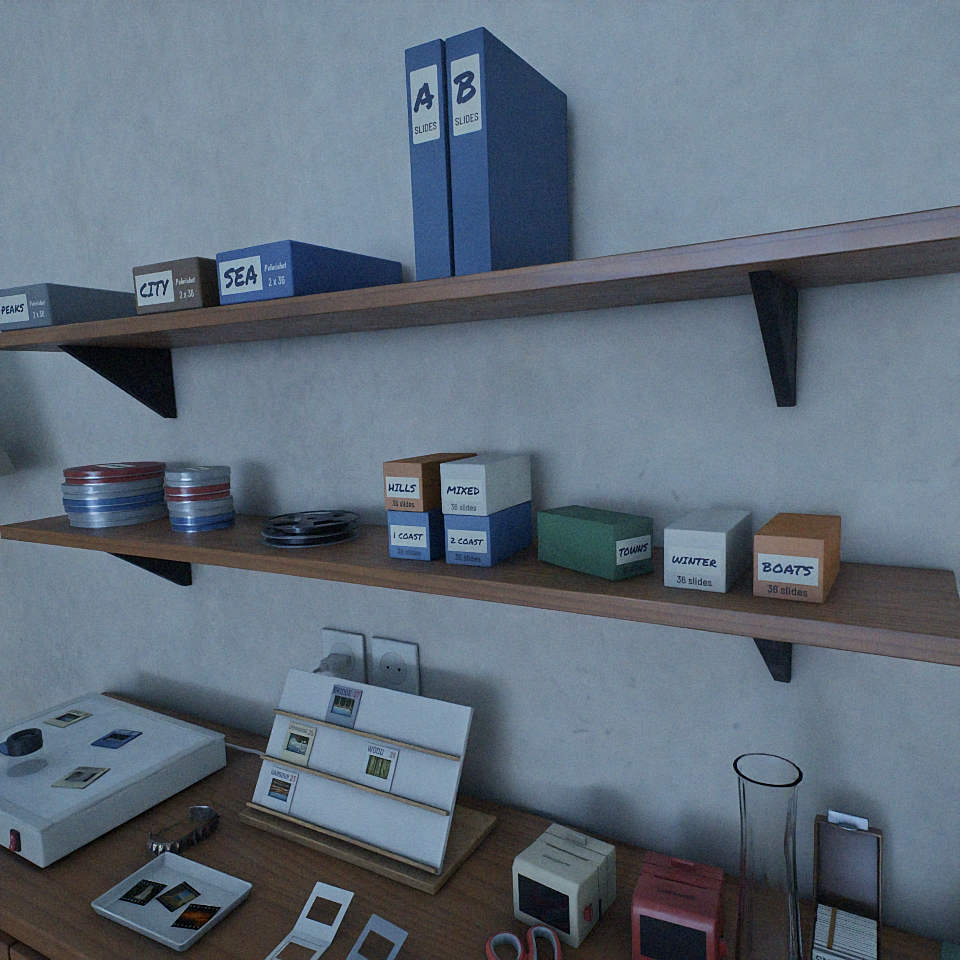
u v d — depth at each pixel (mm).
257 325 891
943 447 709
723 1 756
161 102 1188
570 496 913
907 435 722
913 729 754
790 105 737
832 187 727
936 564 724
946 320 695
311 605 1169
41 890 882
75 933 809
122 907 840
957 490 708
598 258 625
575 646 938
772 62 740
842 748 791
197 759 1089
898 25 686
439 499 836
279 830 957
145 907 838
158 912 828
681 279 629
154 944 786
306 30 1025
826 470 762
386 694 967
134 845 957
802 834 825
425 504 813
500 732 1015
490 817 960
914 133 689
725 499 818
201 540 991
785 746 821
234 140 1120
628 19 805
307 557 862
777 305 641
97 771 1036
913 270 644
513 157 720
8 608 1644
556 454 915
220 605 1282
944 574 692
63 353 1415
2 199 1445
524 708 989
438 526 832
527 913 786
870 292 722
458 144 690
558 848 817
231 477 1225
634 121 815
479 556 782
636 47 804
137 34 1194
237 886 857
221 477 1072
